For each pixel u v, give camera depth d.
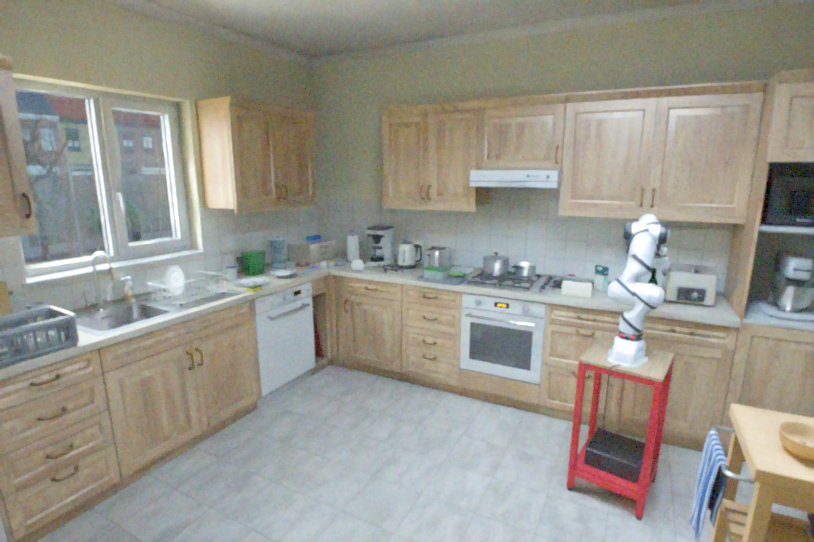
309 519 2.146
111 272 2.386
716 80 2.690
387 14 2.902
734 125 2.427
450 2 2.695
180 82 2.935
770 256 2.714
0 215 1.892
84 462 2.086
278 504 2.244
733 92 2.398
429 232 3.812
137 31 2.646
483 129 3.094
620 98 2.662
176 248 3.172
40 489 1.924
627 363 2.099
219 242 3.347
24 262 2.357
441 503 2.258
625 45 2.882
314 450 2.696
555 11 2.827
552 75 3.126
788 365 2.323
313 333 3.612
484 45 3.305
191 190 3.164
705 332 2.484
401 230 3.938
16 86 2.242
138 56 2.669
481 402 3.278
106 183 2.698
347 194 4.145
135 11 2.622
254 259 3.417
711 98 2.452
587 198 2.868
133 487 2.349
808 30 2.441
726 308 2.597
